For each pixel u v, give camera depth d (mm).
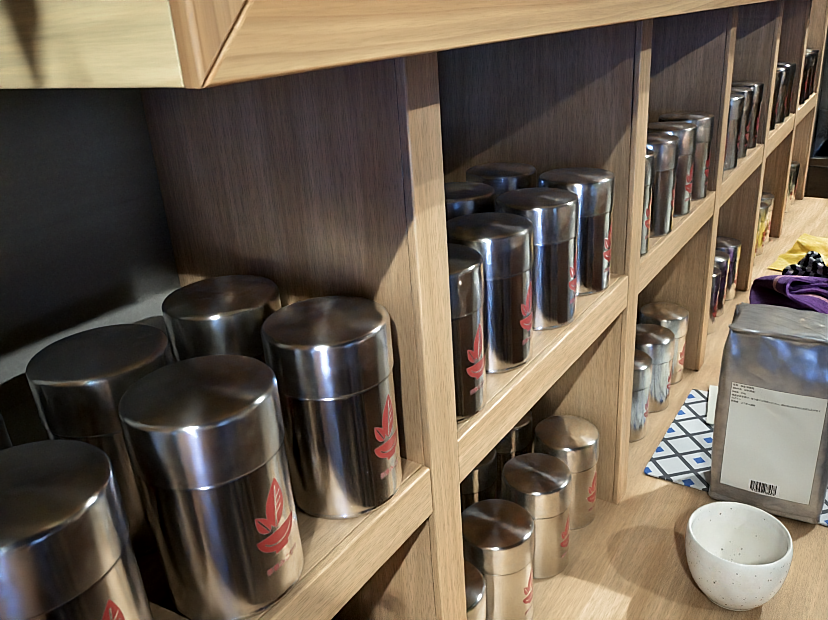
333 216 392
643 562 708
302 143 385
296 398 356
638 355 891
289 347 344
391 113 346
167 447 282
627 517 771
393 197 364
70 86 211
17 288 402
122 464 343
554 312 577
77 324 436
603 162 660
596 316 625
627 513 777
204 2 176
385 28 236
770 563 601
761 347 696
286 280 432
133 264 462
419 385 401
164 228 478
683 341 1006
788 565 611
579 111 655
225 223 445
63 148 411
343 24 219
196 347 392
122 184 446
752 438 729
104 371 329
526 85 675
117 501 257
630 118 632
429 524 439
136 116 446
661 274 1035
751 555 676
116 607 255
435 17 259
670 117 889
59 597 234
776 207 1568
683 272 1016
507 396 494
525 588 622
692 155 831
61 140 409
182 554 306
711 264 1002
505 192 591
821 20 1690
